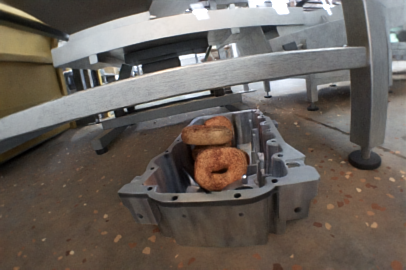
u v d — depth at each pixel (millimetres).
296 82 2069
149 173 275
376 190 259
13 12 843
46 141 1339
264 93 1610
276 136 331
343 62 266
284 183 194
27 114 219
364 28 256
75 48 677
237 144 597
